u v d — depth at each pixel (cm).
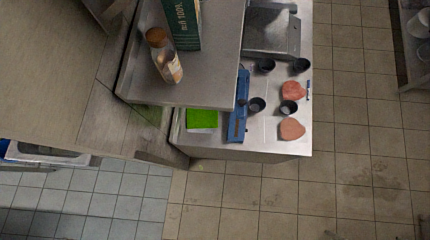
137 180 193.7
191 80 56.8
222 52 59.2
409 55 208.9
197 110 121.9
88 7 38.6
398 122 211.4
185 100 55.3
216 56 58.8
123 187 191.9
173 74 50.6
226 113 122.6
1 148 174.5
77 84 40.8
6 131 31.1
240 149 117.2
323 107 214.6
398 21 243.5
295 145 118.1
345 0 250.5
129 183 192.9
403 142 206.1
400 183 195.9
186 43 56.0
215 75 57.3
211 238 181.9
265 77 129.0
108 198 189.3
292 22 130.9
